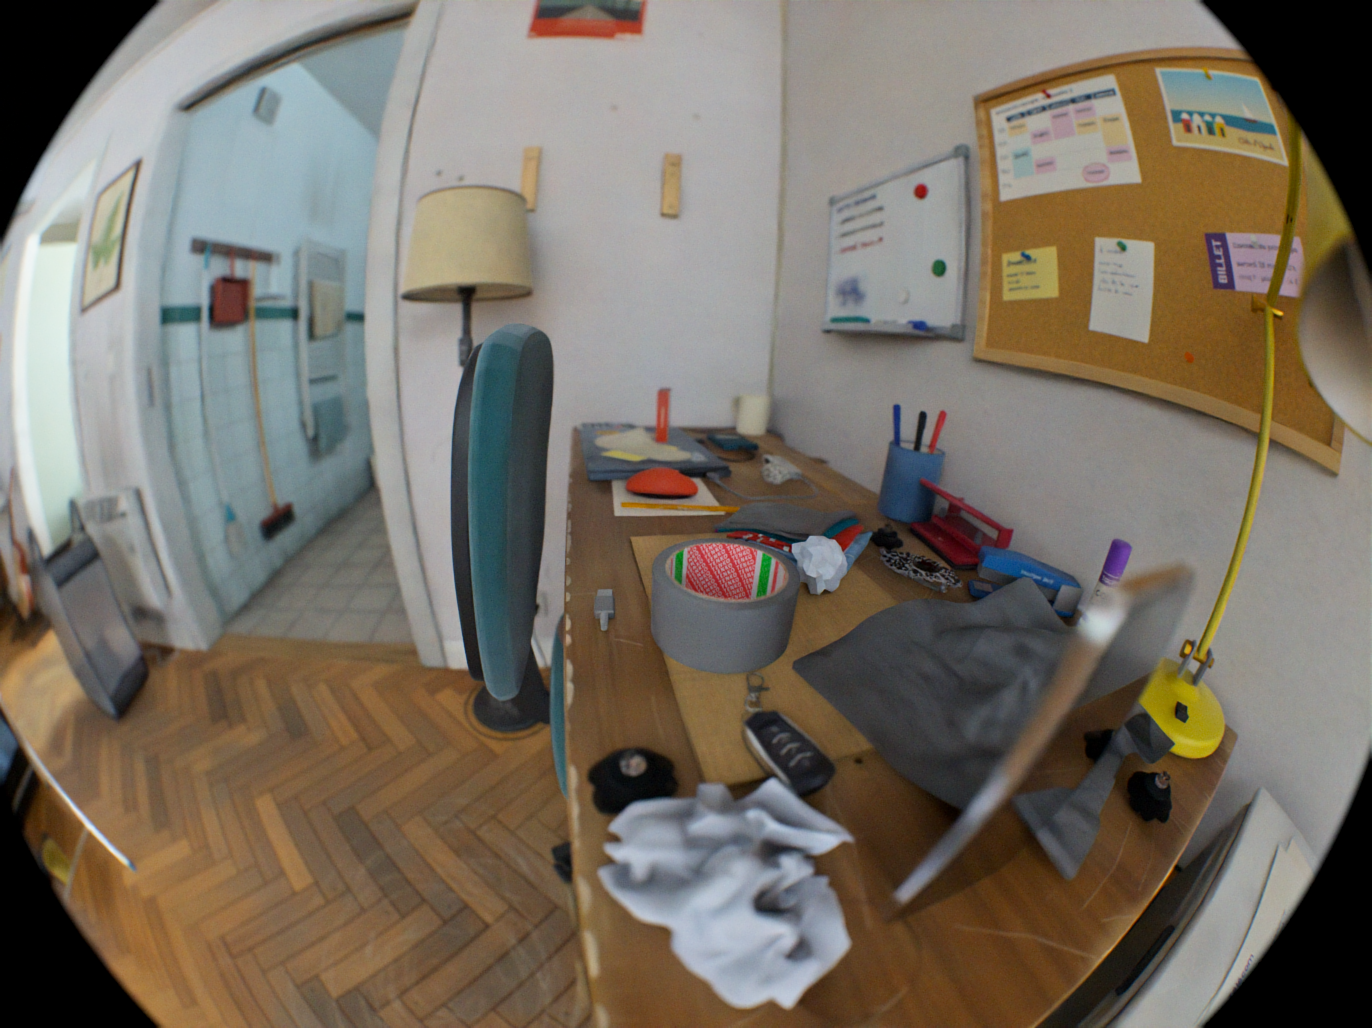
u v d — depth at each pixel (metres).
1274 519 0.125
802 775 0.183
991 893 0.117
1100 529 0.329
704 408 1.128
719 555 0.335
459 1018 0.342
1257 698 0.118
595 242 0.916
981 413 0.492
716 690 0.253
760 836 0.146
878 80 0.508
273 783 0.669
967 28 0.279
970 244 0.453
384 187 0.718
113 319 0.494
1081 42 0.139
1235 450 0.166
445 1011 0.346
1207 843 0.111
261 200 1.060
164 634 0.898
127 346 0.556
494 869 0.665
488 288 0.863
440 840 0.698
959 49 0.317
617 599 0.352
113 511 0.640
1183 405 0.211
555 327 0.973
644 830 0.146
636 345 1.032
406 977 0.385
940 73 0.375
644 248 0.946
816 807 0.179
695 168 0.888
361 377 2.510
